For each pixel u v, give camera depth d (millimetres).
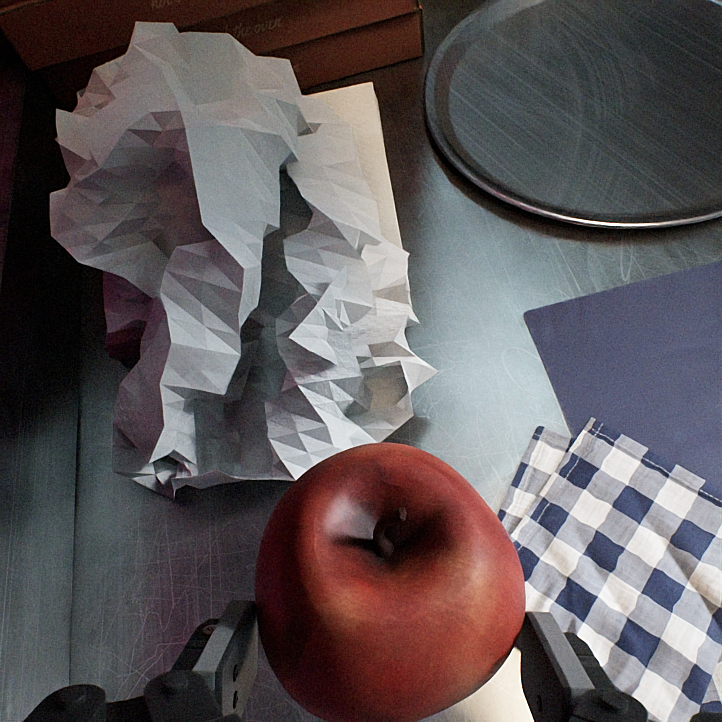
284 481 416
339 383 367
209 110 402
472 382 430
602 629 331
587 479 382
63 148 412
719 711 312
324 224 392
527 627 159
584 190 495
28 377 413
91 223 393
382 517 145
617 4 599
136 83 378
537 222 488
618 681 316
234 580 389
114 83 393
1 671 320
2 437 369
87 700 119
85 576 406
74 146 411
